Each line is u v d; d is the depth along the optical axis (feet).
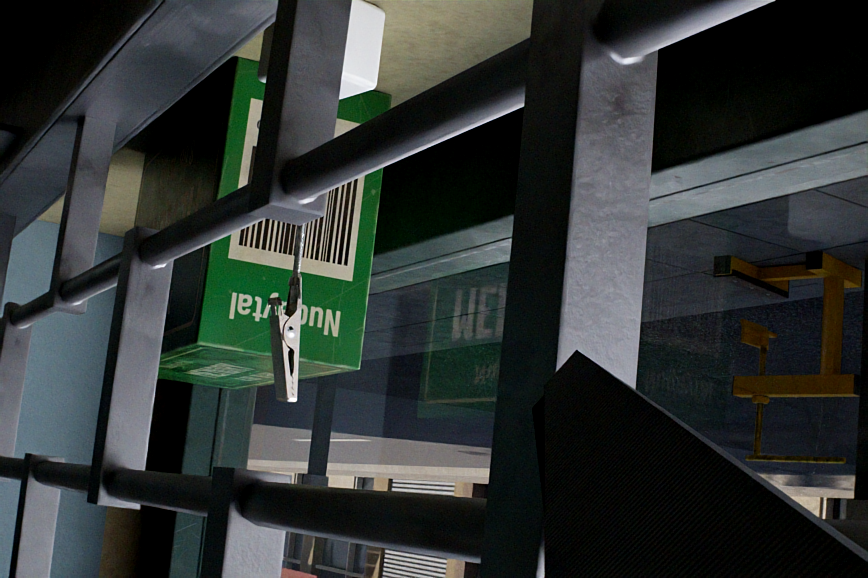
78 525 2.756
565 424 0.231
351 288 1.633
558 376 0.253
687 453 0.177
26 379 2.737
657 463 0.184
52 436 2.751
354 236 1.644
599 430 0.214
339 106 1.658
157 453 2.871
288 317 1.331
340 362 1.613
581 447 0.216
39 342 2.761
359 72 1.366
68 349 2.793
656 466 0.184
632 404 0.208
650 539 0.170
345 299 1.627
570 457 0.218
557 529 0.202
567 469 0.216
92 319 2.830
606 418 0.215
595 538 0.187
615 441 0.204
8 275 2.742
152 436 2.869
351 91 1.397
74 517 2.754
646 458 0.189
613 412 0.214
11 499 2.687
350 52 1.359
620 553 0.176
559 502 0.209
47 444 2.743
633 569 0.169
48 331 2.775
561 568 0.191
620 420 0.208
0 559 2.658
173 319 1.675
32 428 2.730
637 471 0.189
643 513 0.178
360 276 1.640
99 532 2.779
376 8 1.390
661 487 0.178
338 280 1.626
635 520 0.178
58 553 2.725
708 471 0.168
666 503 0.173
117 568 2.789
